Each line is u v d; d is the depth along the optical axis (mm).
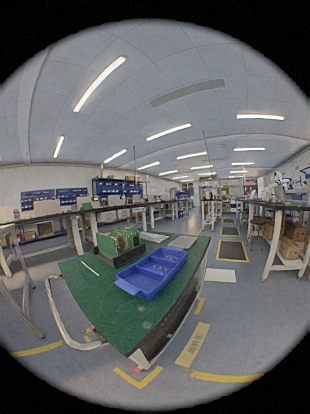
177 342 368
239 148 2727
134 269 357
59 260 1427
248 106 841
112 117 1641
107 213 1955
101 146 2815
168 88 974
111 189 4645
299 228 594
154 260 410
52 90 451
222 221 3421
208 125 1914
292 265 383
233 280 809
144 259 400
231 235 2039
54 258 1466
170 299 226
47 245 2045
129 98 1184
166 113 1659
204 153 3628
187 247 503
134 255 470
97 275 336
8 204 1619
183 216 5075
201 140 2656
